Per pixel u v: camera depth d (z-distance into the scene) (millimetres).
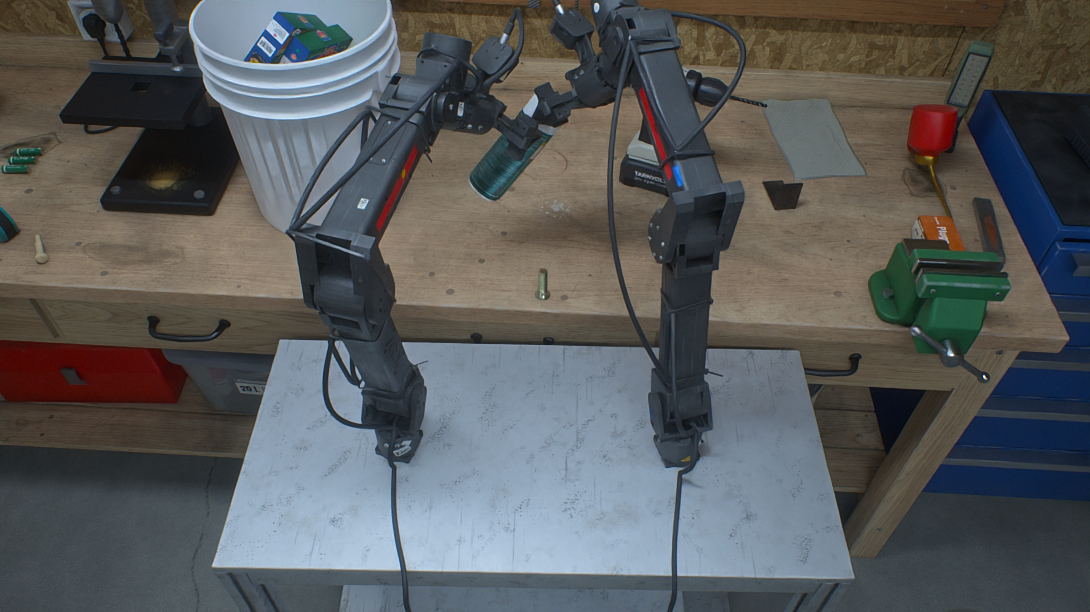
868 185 1583
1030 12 1604
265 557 1092
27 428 1975
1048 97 1712
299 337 1484
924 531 2082
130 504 2077
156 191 1477
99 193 1512
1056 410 1750
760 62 1713
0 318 1486
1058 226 1448
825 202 1546
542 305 1354
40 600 1909
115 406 2024
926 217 1457
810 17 1604
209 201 1465
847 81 1715
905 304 1307
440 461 1197
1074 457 1903
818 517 1152
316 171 892
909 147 1639
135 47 1738
